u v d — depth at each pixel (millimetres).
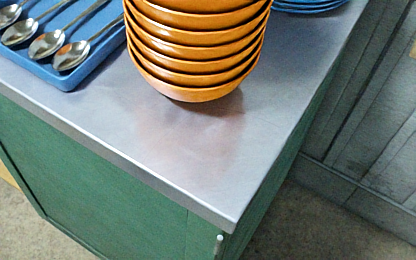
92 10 595
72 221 1032
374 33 907
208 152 488
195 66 425
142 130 498
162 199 547
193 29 391
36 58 535
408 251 1373
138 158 476
